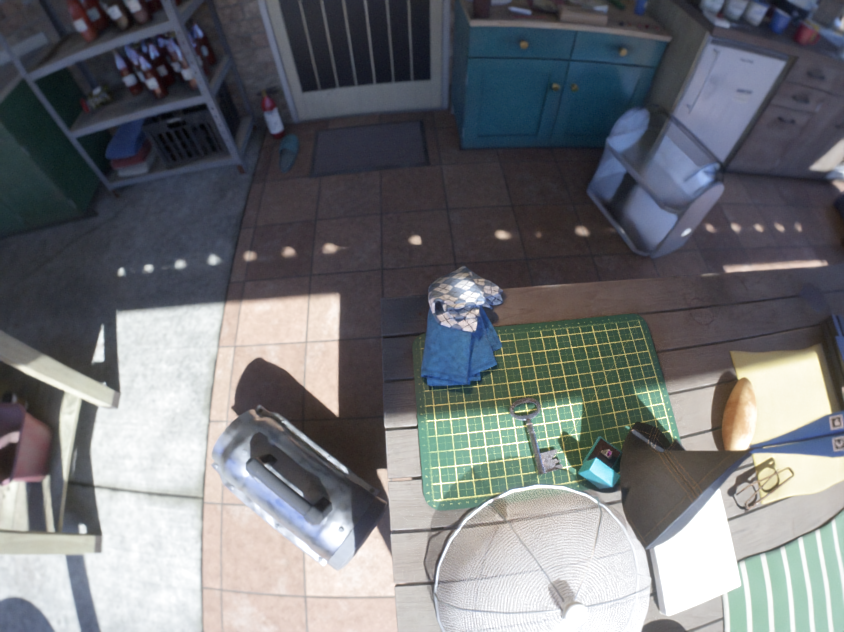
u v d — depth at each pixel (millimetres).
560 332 696
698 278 750
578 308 723
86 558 1057
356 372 1442
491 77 1565
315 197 1868
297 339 1509
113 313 1581
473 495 567
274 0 1516
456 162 1962
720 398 623
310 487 942
